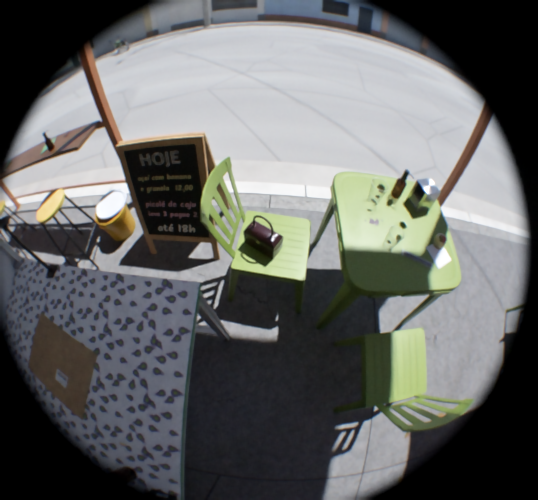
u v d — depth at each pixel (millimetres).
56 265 829
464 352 1326
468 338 1379
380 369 995
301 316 1592
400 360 1004
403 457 981
